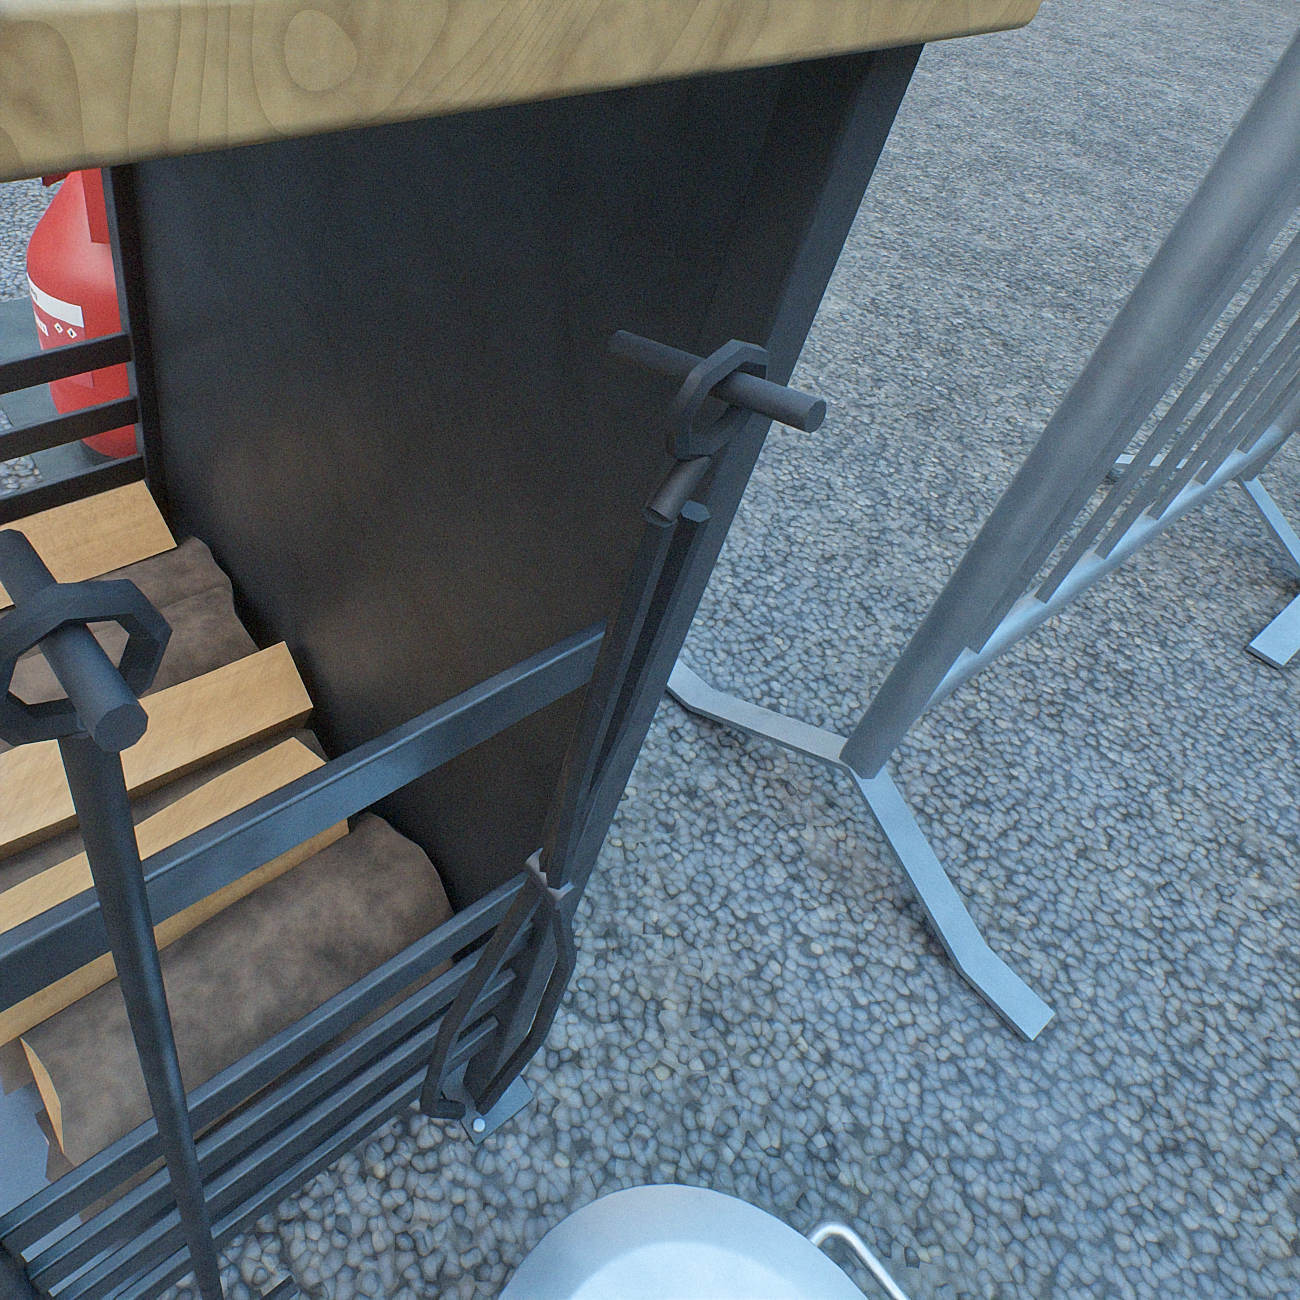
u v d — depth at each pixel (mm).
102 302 1073
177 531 1012
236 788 689
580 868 527
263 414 712
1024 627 965
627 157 348
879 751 881
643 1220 528
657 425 379
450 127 425
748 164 308
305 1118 545
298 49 136
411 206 469
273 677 786
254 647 821
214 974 614
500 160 405
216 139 137
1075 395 646
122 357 881
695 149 323
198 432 849
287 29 133
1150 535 1107
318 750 764
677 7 174
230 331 713
